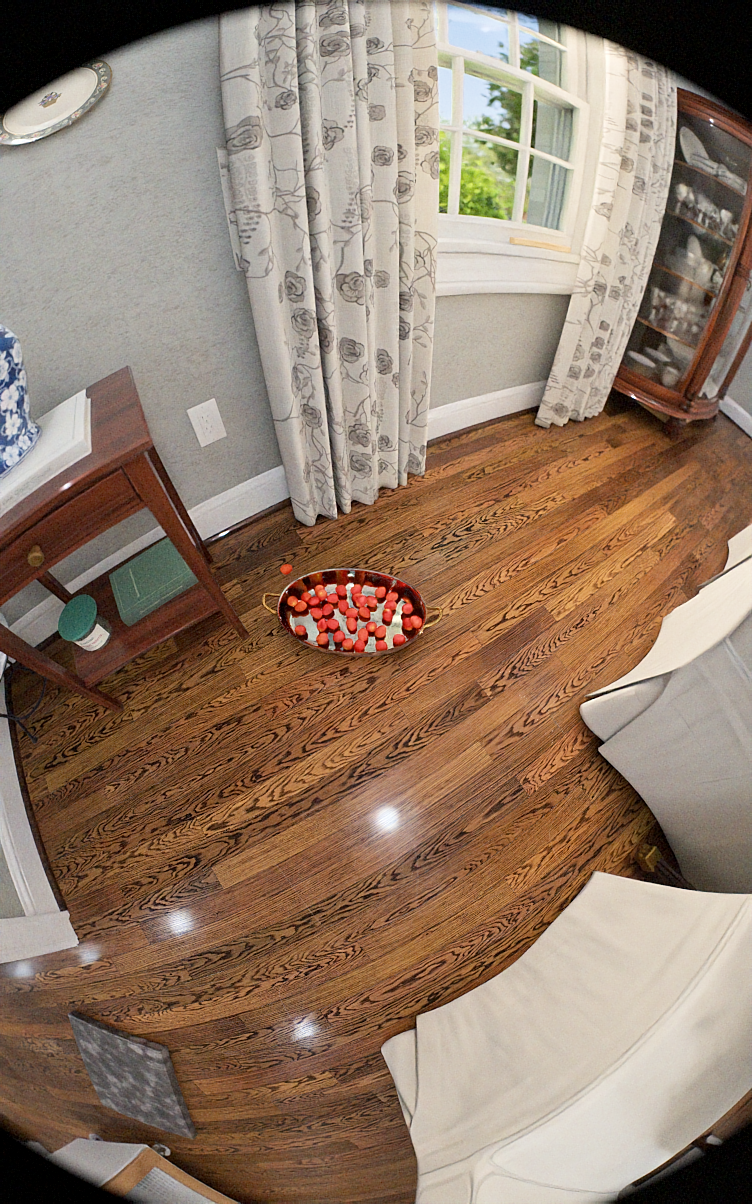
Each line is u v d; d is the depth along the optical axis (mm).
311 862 693
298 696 861
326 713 843
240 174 288
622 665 873
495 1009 425
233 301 580
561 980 396
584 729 805
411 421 994
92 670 717
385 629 906
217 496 979
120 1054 362
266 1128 306
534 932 598
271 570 1021
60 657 909
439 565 1018
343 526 1086
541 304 938
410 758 794
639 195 440
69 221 243
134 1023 450
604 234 587
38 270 284
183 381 672
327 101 189
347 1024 510
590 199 564
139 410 430
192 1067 404
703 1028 138
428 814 737
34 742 782
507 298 874
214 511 1000
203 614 775
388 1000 541
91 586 821
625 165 340
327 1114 355
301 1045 476
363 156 307
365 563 1025
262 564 1031
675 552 1046
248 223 378
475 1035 378
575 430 1335
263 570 1022
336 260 512
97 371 532
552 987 393
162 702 853
